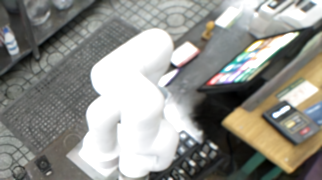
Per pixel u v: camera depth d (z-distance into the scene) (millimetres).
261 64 880
